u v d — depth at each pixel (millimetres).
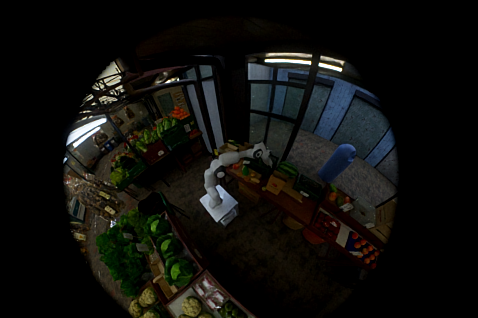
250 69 2339
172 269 549
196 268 668
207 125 1909
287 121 920
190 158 2929
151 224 783
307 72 2111
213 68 956
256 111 1094
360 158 2416
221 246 1500
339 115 2314
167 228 849
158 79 1399
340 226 687
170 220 896
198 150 2994
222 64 851
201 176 2512
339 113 2281
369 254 423
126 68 292
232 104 1270
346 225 679
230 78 978
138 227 900
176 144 2027
